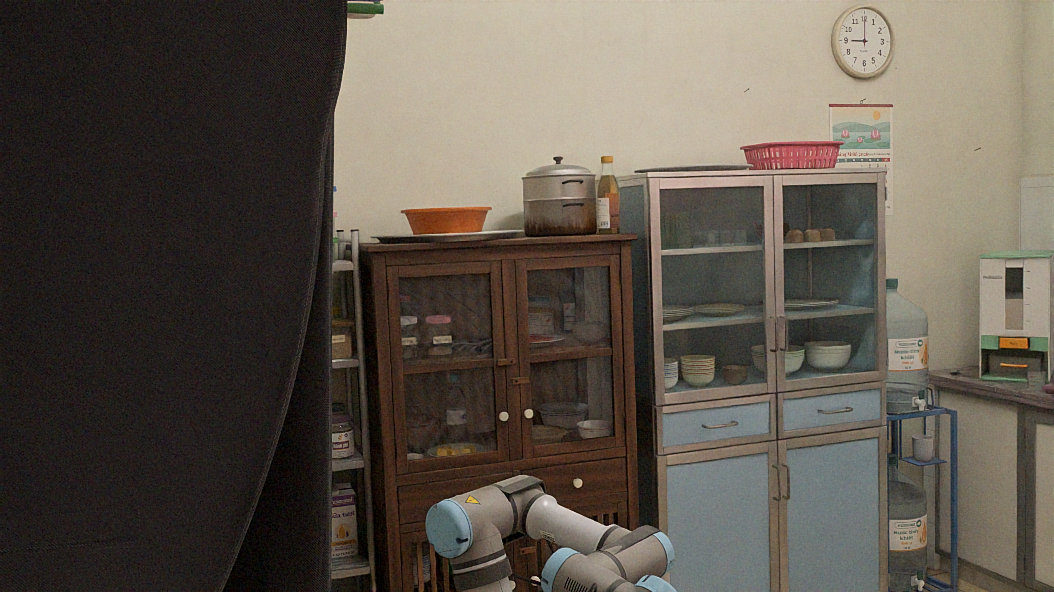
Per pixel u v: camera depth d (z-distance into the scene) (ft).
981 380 11.835
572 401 10.856
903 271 12.484
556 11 10.617
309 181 1.491
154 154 1.410
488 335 10.461
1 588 1.323
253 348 1.444
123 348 1.384
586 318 10.591
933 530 12.624
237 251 1.441
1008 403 11.293
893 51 12.040
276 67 1.476
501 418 9.042
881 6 12.086
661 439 9.756
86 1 1.385
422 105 10.177
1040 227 12.760
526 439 9.237
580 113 10.796
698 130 11.320
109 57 1.393
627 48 10.938
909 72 12.302
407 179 10.175
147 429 1.386
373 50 9.962
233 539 1.431
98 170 1.384
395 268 8.688
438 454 8.992
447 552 3.919
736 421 10.069
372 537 9.064
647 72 11.044
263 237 1.455
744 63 11.470
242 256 1.443
